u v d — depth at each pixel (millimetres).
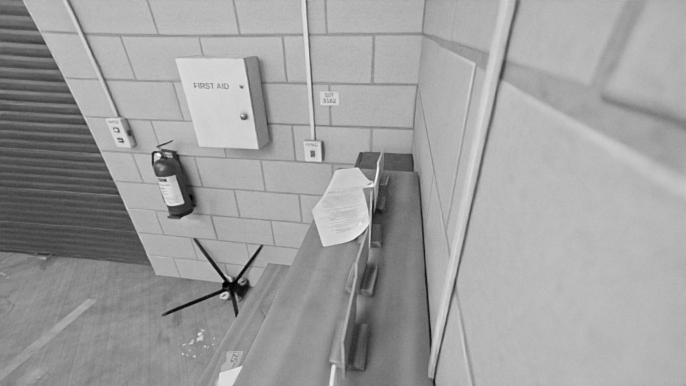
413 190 895
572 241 125
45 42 1886
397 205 822
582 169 122
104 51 1684
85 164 2274
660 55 91
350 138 1694
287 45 1507
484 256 239
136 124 1880
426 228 668
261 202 2015
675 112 84
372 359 443
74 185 2404
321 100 1612
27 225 2692
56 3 1604
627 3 109
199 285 2470
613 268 102
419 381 415
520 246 174
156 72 1691
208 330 2101
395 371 427
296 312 518
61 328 2154
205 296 2194
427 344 462
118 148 1992
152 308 2276
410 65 1460
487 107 236
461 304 301
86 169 2302
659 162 90
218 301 2323
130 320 2188
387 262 625
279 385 412
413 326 490
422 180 868
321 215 782
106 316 2226
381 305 528
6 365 1950
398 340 469
